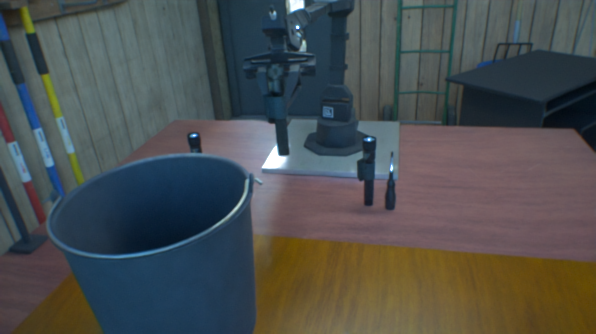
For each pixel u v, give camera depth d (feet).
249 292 2.214
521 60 7.026
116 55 7.423
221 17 11.200
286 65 2.840
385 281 2.679
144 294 1.774
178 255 1.731
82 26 6.576
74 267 1.818
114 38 7.349
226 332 2.100
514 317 2.359
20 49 5.482
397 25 8.873
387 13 9.580
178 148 4.749
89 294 1.876
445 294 2.548
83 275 1.798
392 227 3.189
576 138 4.363
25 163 5.635
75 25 6.426
